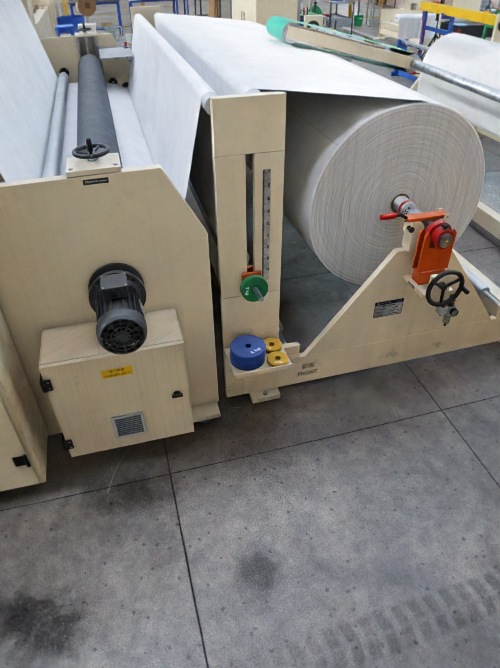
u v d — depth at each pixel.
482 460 2.132
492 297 2.664
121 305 1.621
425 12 7.653
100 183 1.586
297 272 3.328
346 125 2.066
